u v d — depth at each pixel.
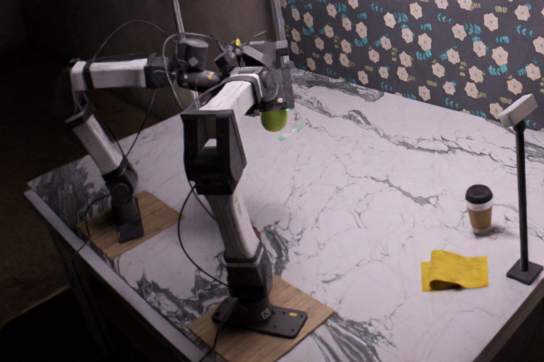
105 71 1.386
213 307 1.203
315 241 1.429
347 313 1.192
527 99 1.172
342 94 2.245
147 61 1.426
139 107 4.042
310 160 1.803
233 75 1.234
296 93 2.281
